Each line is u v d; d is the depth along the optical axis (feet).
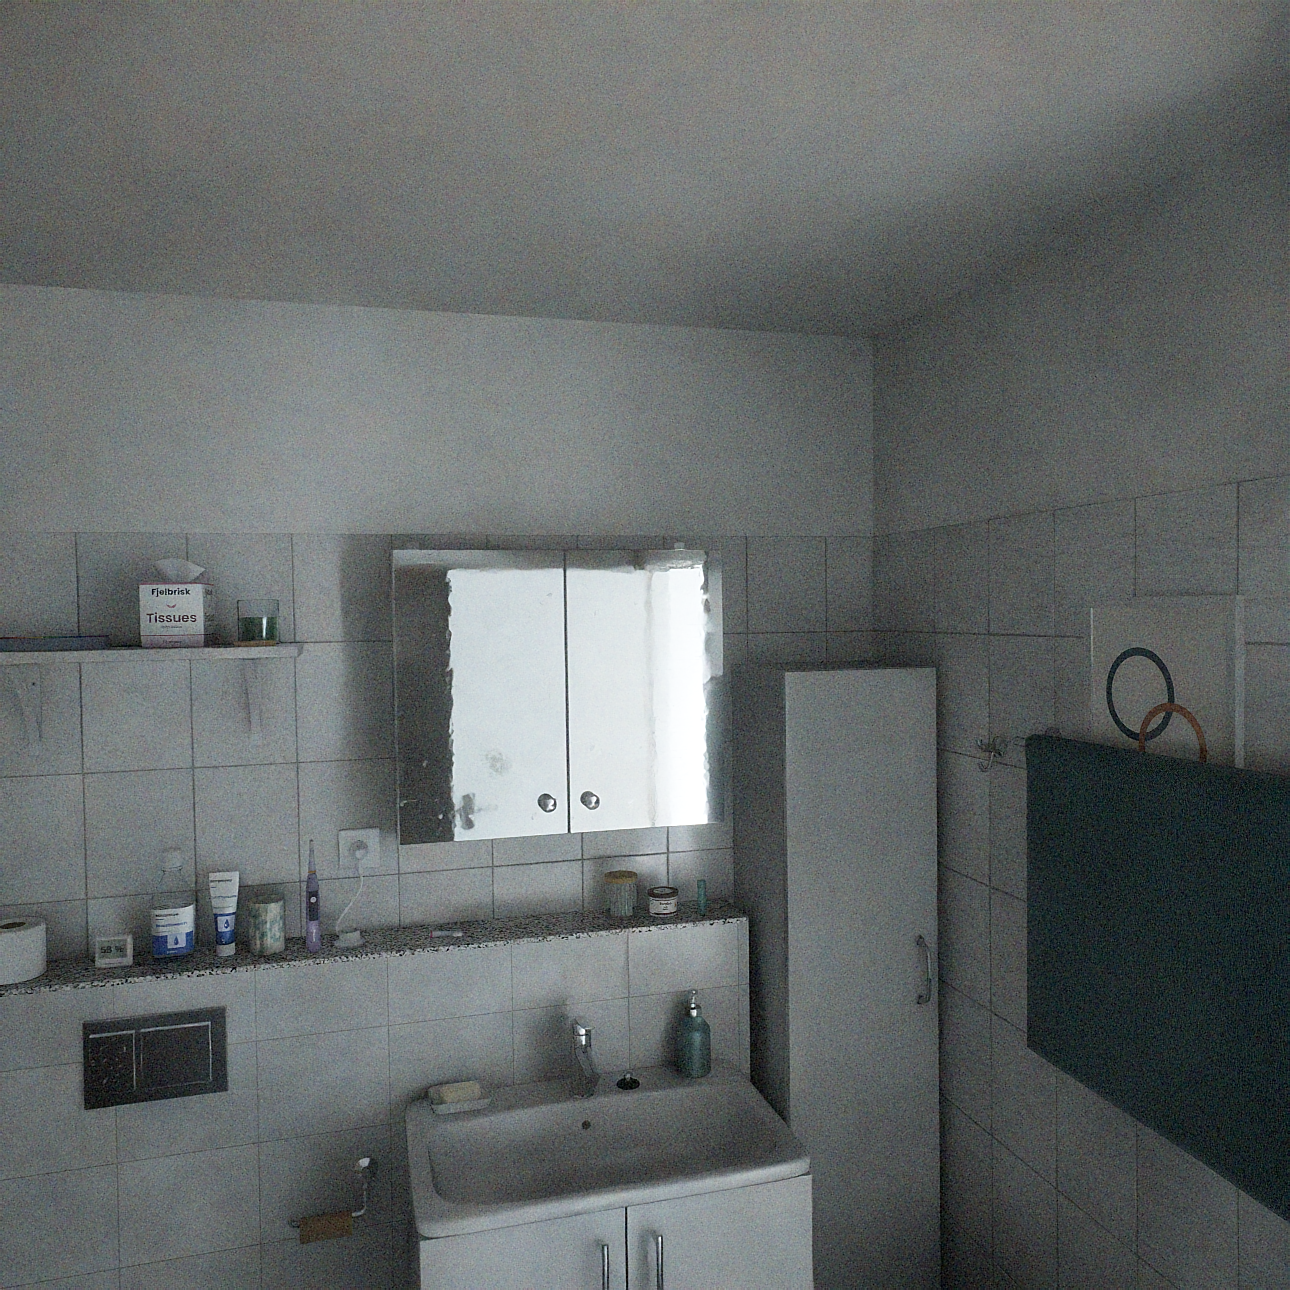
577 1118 6.895
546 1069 7.262
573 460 7.753
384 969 6.954
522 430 7.648
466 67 4.137
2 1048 6.374
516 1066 7.206
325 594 7.300
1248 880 4.555
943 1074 7.554
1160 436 5.423
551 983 7.255
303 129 4.649
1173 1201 5.443
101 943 6.704
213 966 6.719
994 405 6.804
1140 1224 5.678
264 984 6.758
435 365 7.472
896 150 4.942
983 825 6.996
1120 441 5.703
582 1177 6.799
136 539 6.976
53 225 5.759
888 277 6.841
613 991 7.374
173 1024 6.567
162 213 5.600
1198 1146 4.876
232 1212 6.746
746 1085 7.108
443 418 7.497
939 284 7.008
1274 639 4.761
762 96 4.402
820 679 7.156
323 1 3.686
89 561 6.905
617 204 5.544
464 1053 7.109
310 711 7.294
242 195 5.370
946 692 7.396
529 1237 5.739
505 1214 5.663
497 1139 6.747
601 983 7.349
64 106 4.426
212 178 5.159
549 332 7.681
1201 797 4.785
